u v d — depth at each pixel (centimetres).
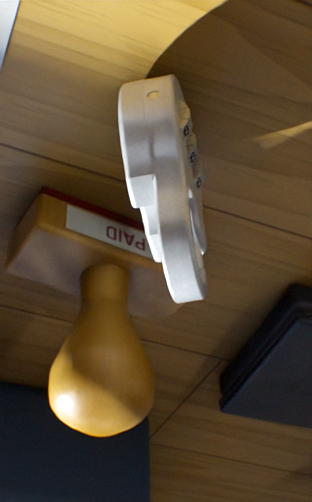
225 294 30.0
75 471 32.2
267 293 30.0
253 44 21.8
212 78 22.6
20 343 32.2
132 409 23.0
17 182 25.5
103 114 23.5
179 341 32.2
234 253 28.2
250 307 30.6
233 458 39.8
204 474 41.1
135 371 22.9
